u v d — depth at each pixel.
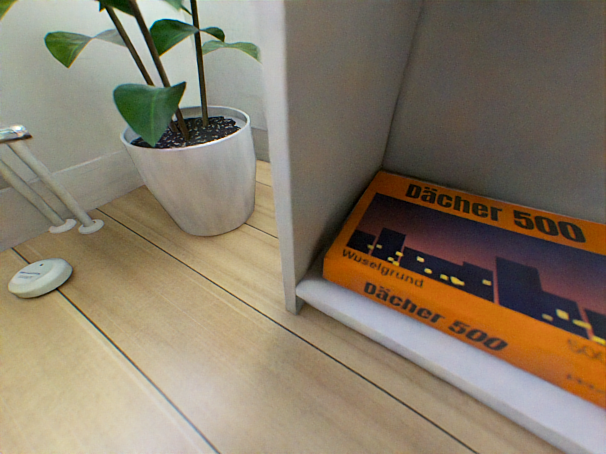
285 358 0.318
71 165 0.512
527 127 0.368
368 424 0.267
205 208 0.423
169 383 0.299
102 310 0.373
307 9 0.143
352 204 0.418
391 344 0.265
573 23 0.299
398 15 0.281
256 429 0.265
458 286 0.252
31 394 0.297
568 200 0.395
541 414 0.214
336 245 0.297
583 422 0.211
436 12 0.348
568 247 0.291
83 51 0.473
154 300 0.384
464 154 0.430
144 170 0.376
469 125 0.402
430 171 0.479
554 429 0.207
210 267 0.432
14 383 0.306
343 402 0.282
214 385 0.296
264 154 0.713
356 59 0.226
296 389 0.292
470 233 0.310
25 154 0.398
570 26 0.301
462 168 0.445
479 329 0.230
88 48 0.477
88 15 0.464
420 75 0.397
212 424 0.269
